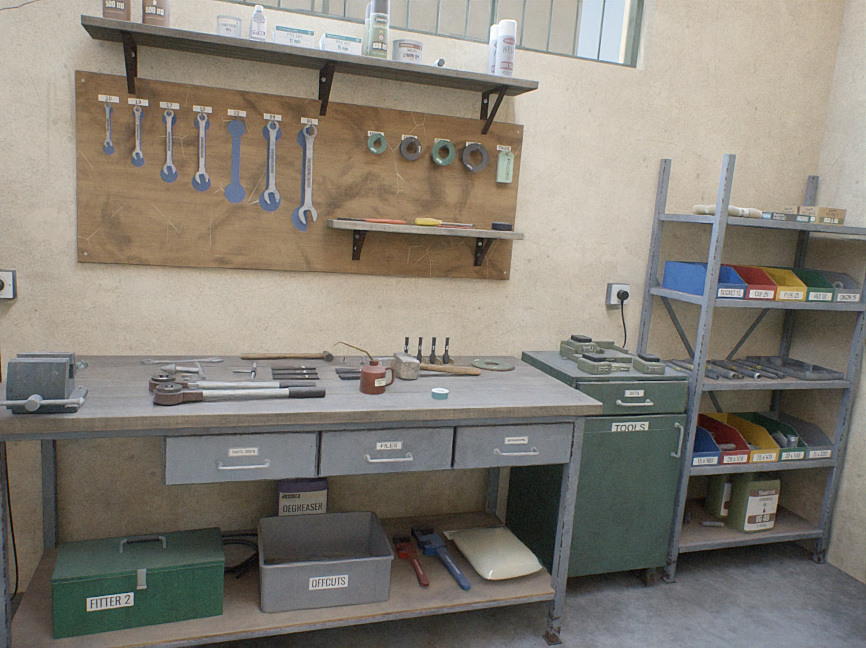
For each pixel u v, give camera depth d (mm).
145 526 2502
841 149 3050
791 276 2834
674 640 2410
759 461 2859
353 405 1966
